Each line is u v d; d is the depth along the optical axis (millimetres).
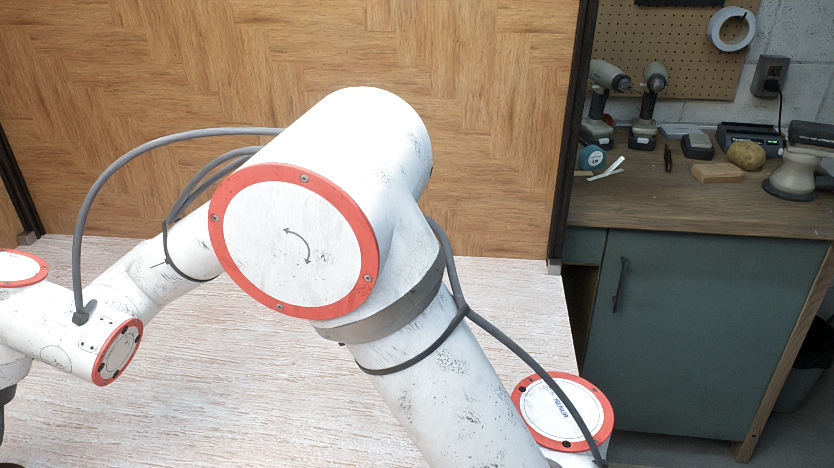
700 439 1869
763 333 1522
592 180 1489
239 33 1113
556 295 1198
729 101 1756
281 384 988
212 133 523
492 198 1241
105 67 1179
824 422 1925
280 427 909
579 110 1090
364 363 426
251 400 957
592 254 1462
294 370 1016
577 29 1021
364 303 377
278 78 1152
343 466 847
